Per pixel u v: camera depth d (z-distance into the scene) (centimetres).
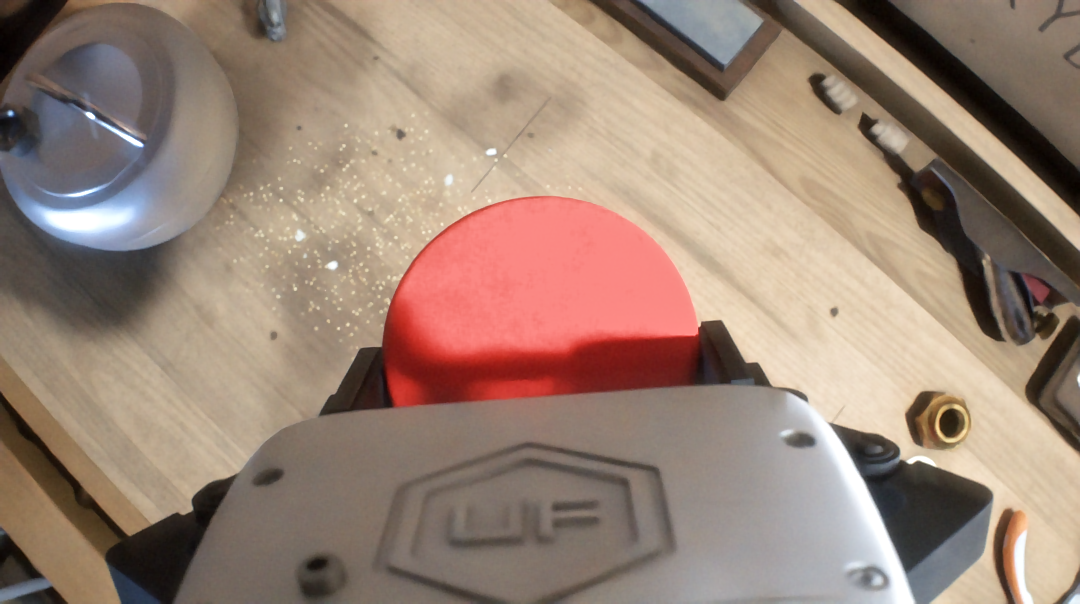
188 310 60.3
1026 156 65.1
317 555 10.5
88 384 60.0
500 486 12.4
